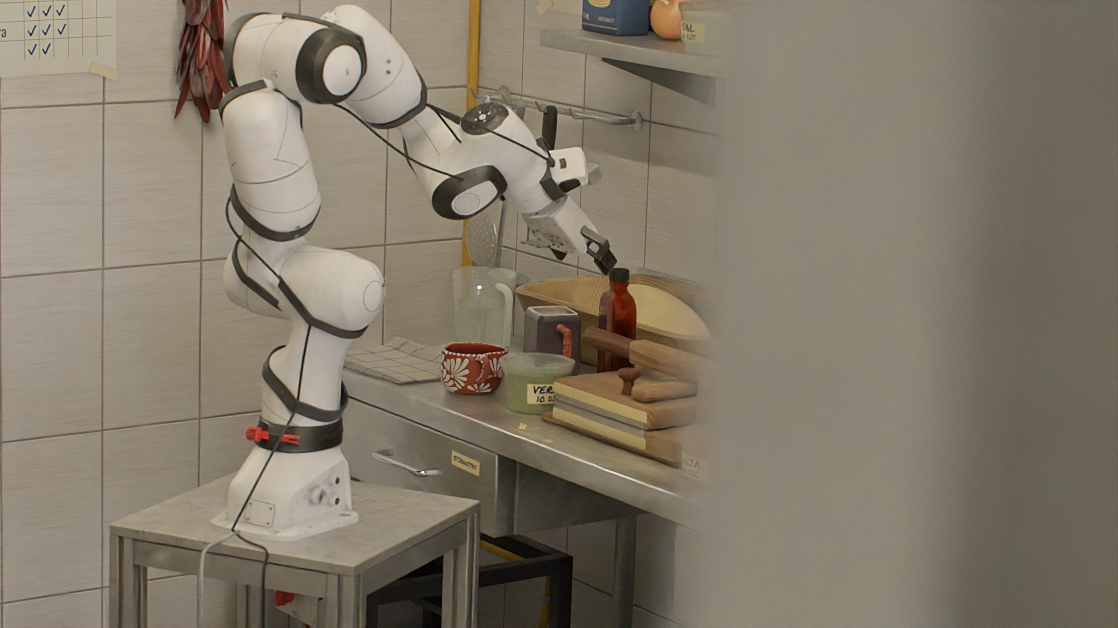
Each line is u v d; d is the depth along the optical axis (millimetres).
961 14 325
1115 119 308
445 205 4004
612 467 3931
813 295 349
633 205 4971
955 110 327
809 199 348
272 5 5043
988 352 327
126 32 4878
